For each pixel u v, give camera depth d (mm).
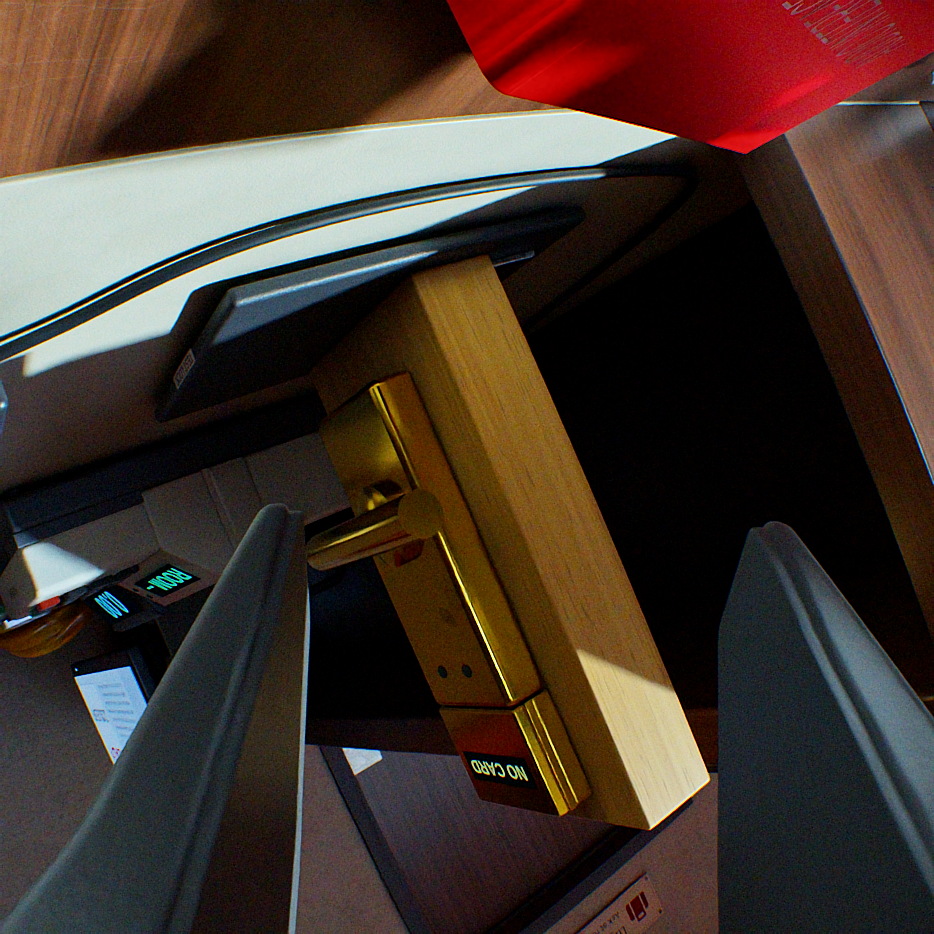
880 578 572
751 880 57
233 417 577
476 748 409
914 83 422
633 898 2377
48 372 312
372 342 402
